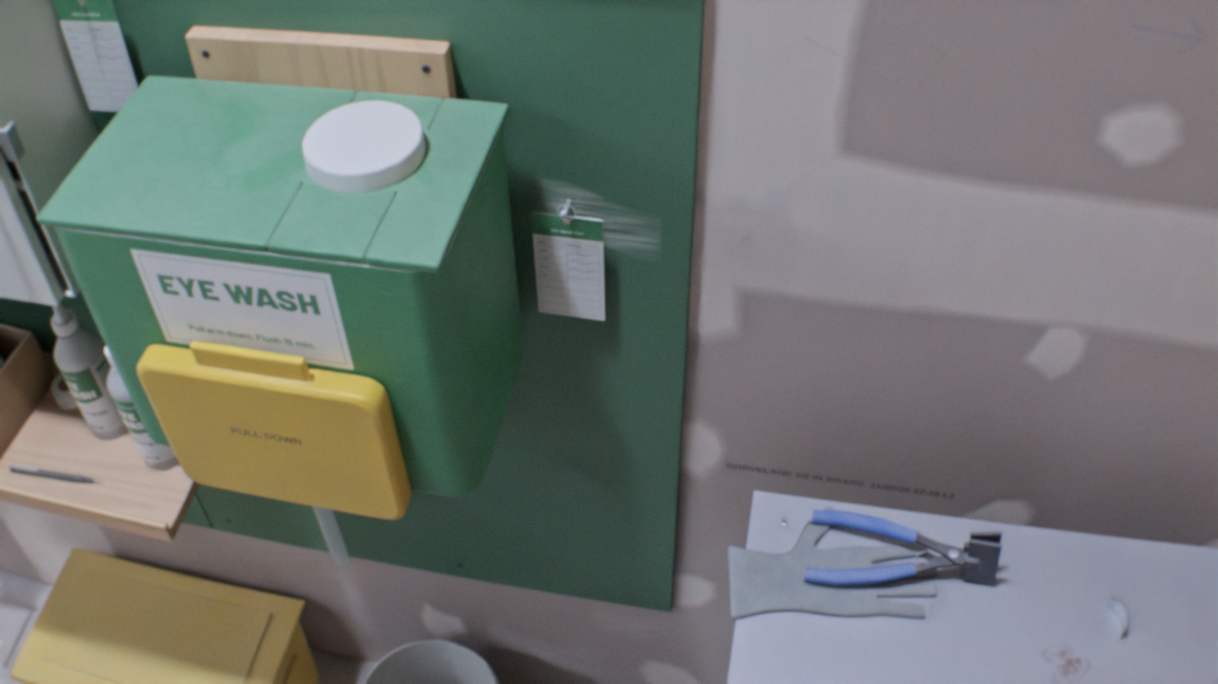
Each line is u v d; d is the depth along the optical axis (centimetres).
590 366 134.5
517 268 125.0
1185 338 115.3
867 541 129.9
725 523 155.0
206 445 111.4
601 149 110.9
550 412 142.2
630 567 165.2
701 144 109.7
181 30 108.9
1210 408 122.0
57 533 200.6
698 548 160.6
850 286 119.4
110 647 184.5
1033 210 107.5
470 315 102.8
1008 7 92.7
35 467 140.3
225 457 112.3
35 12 105.5
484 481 156.1
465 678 195.9
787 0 96.6
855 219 112.8
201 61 108.9
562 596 177.7
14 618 213.3
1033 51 95.2
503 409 121.1
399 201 96.3
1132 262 109.5
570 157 112.4
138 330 104.7
